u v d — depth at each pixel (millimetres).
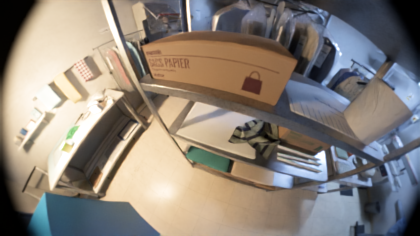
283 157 537
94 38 680
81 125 745
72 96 655
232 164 926
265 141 538
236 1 2823
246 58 184
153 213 984
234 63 203
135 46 1165
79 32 433
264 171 832
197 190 1233
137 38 1388
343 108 275
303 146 551
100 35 739
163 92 317
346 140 177
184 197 1166
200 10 2574
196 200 1151
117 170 1271
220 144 579
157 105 2210
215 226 948
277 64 166
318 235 635
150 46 225
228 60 203
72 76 617
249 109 248
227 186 1272
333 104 282
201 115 707
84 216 289
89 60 775
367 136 142
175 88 285
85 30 493
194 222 972
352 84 518
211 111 730
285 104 253
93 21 517
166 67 275
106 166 1089
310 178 440
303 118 223
